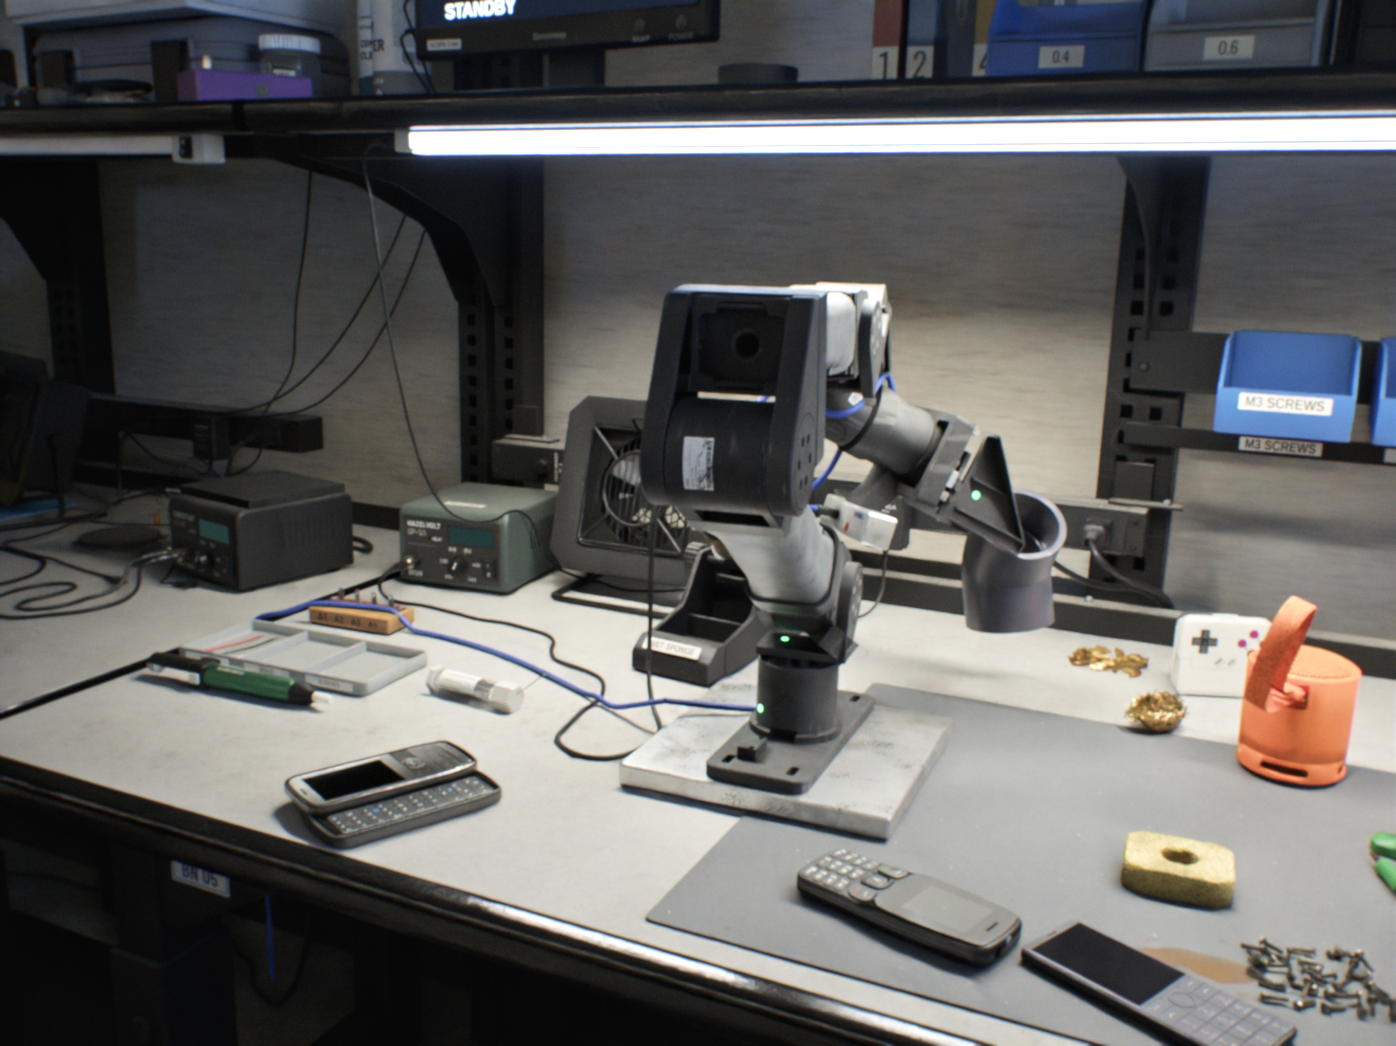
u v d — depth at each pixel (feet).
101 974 6.553
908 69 3.552
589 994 5.406
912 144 3.032
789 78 3.306
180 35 4.594
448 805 2.792
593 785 2.986
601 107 3.282
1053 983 2.222
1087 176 4.442
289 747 3.161
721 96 3.134
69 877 7.528
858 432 3.181
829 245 4.898
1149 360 3.998
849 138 3.094
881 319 3.050
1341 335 3.737
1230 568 4.488
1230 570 4.490
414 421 5.941
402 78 4.631
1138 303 4.172
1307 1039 2.082
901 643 4.084
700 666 3.632
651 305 5.283
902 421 3.199
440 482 5.944
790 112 3.069
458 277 5.028
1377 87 2.531
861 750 3.075
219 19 4.587
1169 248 4.098
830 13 4.722
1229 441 3.941
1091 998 2.181
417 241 5.735
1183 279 3.955
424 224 4.798
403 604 4.363
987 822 2.830
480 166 4.774
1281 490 4.366
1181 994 2.152
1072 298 4.544
